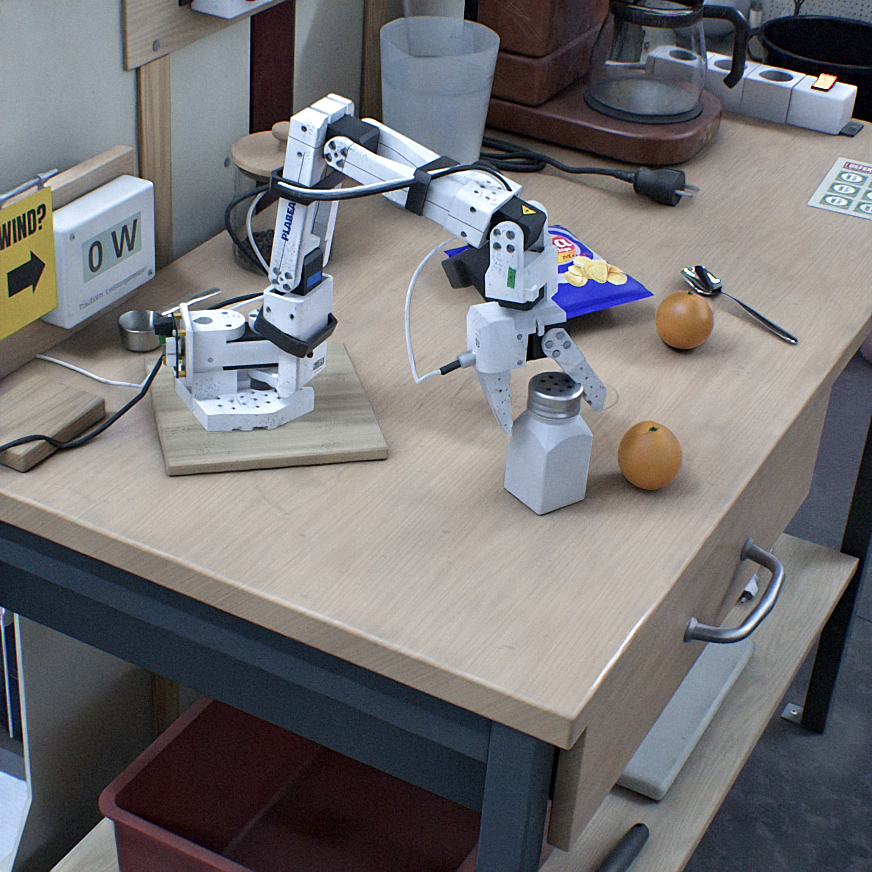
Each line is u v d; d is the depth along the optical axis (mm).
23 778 1961
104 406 1351
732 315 1577
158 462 1308
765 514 1462
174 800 1608
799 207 1795
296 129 1212
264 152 1556
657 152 1839
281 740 1779
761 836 2221
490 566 1222
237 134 1701
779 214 1777
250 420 1329
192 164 1645
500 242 1178
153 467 1302
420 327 1518
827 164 1901
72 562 1273
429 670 1133
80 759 1796
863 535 2227
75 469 1293
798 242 1721
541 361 1480
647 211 1762
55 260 1375
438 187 1186
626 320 1555
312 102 1813
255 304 1535
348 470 1316
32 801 1736
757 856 2190
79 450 1315
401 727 1181
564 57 1898
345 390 1395
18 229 1245
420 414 1393
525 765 1132
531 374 1460
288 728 1282
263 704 1284
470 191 1179
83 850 1721
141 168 1567
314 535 1240
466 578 1208
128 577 1250
